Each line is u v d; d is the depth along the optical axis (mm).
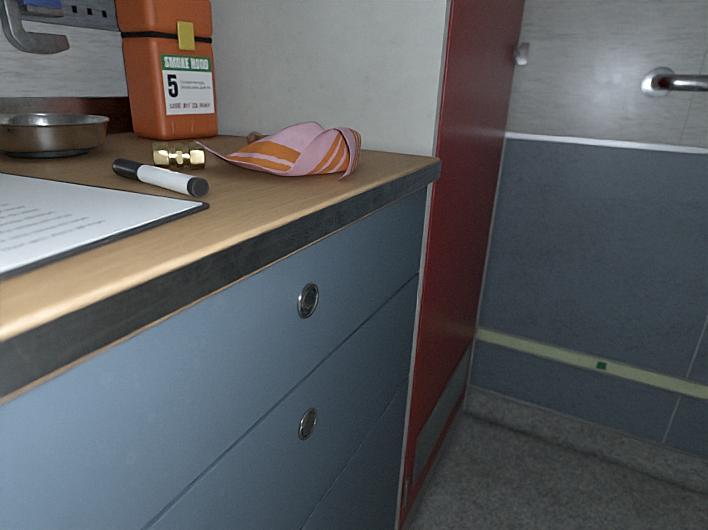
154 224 319
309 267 434
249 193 426
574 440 1357
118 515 286
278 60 756
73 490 254
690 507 1193
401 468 915
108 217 324
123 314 240
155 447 303
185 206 359
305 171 494
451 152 769
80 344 221
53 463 240
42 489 237
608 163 1100
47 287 227
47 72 692
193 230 319
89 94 755
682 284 1108
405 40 655
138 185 440
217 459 372
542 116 1134
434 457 1197
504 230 1260
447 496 1197
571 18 1045
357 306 554
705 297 1095
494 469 1287
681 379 1173
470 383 1458
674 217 1073
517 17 1018
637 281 1150
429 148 688
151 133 732
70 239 279
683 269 1097
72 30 712
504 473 1275
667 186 1060
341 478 624
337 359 534
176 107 726
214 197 407
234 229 324
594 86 1066
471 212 1001
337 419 570
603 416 1296
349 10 678
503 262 1289
